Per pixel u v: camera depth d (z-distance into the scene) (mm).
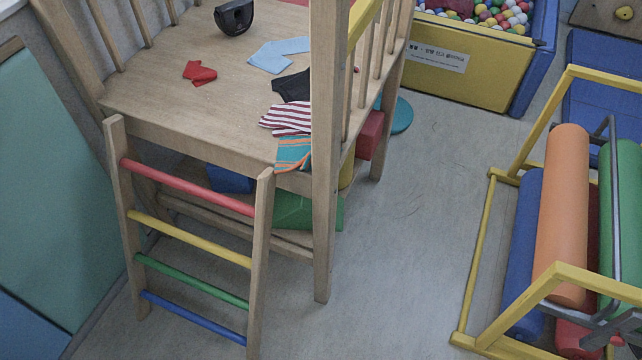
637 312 930
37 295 1208
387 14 1058
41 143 1065
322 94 776
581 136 1511
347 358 1490
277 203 1460
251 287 1182
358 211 1888
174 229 1232
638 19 2623
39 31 1000
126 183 1226
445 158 2089
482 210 1894
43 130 1058
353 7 822
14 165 1010
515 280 1475
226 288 1655
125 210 1260
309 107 1095
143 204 1599
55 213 1180
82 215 1283
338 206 1494
